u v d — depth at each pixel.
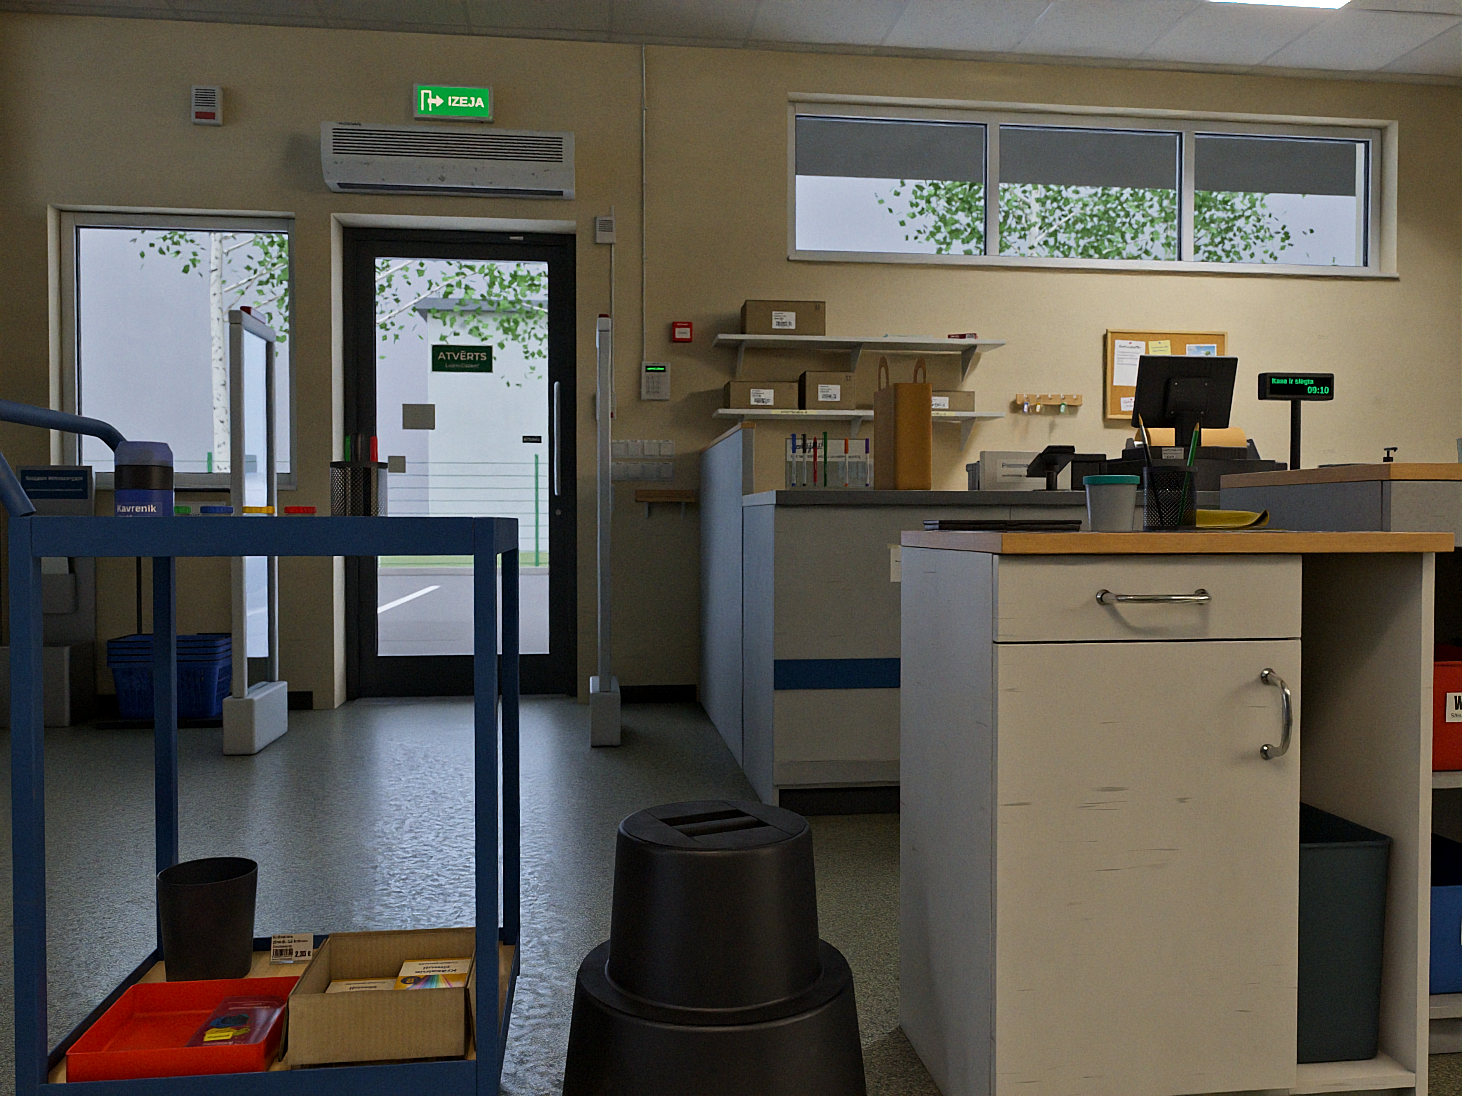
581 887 2.538
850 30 4.934
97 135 4.803
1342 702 1.643
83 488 4.736
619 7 4.714
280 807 3.250
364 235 5.166
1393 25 4.885
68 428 1.501
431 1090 1.315
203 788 3.482
